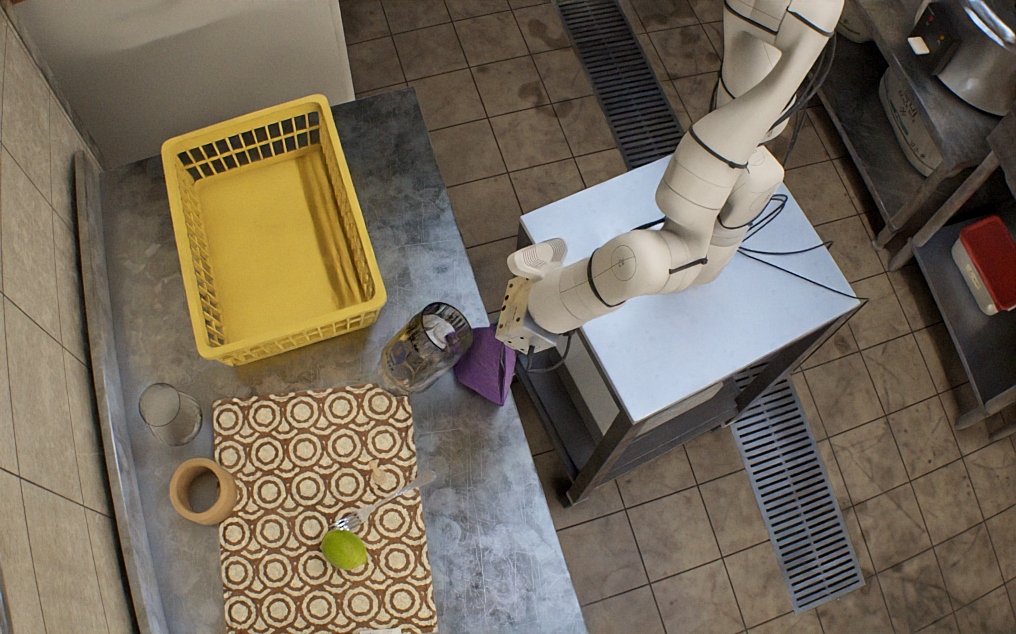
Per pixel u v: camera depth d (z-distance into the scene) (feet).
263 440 4.257
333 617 3.940
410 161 4.888
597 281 3.084
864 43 8.275
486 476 4.233
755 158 3.662
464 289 4.601
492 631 3.949
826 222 7.991
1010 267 6.820
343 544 3.893
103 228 4.701
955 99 6.441
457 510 4.167
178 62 6.447
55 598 2.988
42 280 3.834
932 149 7.308
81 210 4.449
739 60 2.803
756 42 2.759
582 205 4.782
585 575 6.737
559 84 8.493
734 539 6.854
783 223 4.777
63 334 3.969
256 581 3.991
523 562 4.077
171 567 4.010
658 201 2.860
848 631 6.546
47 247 4.004
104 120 6.763
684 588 6.701
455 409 4.357
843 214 8.032
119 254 4.641
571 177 8.087
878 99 7.995
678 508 6.951
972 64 5.995
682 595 6.679
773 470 7.076
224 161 4.703
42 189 4.091
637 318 4.538
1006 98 6.073
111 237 4.680
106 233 4.689
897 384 7.383
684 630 6.570
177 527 4.087
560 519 6.906
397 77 8.486
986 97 6.163
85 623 3.194
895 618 6.578
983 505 6.948
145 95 6.668
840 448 7.153
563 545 6.827
